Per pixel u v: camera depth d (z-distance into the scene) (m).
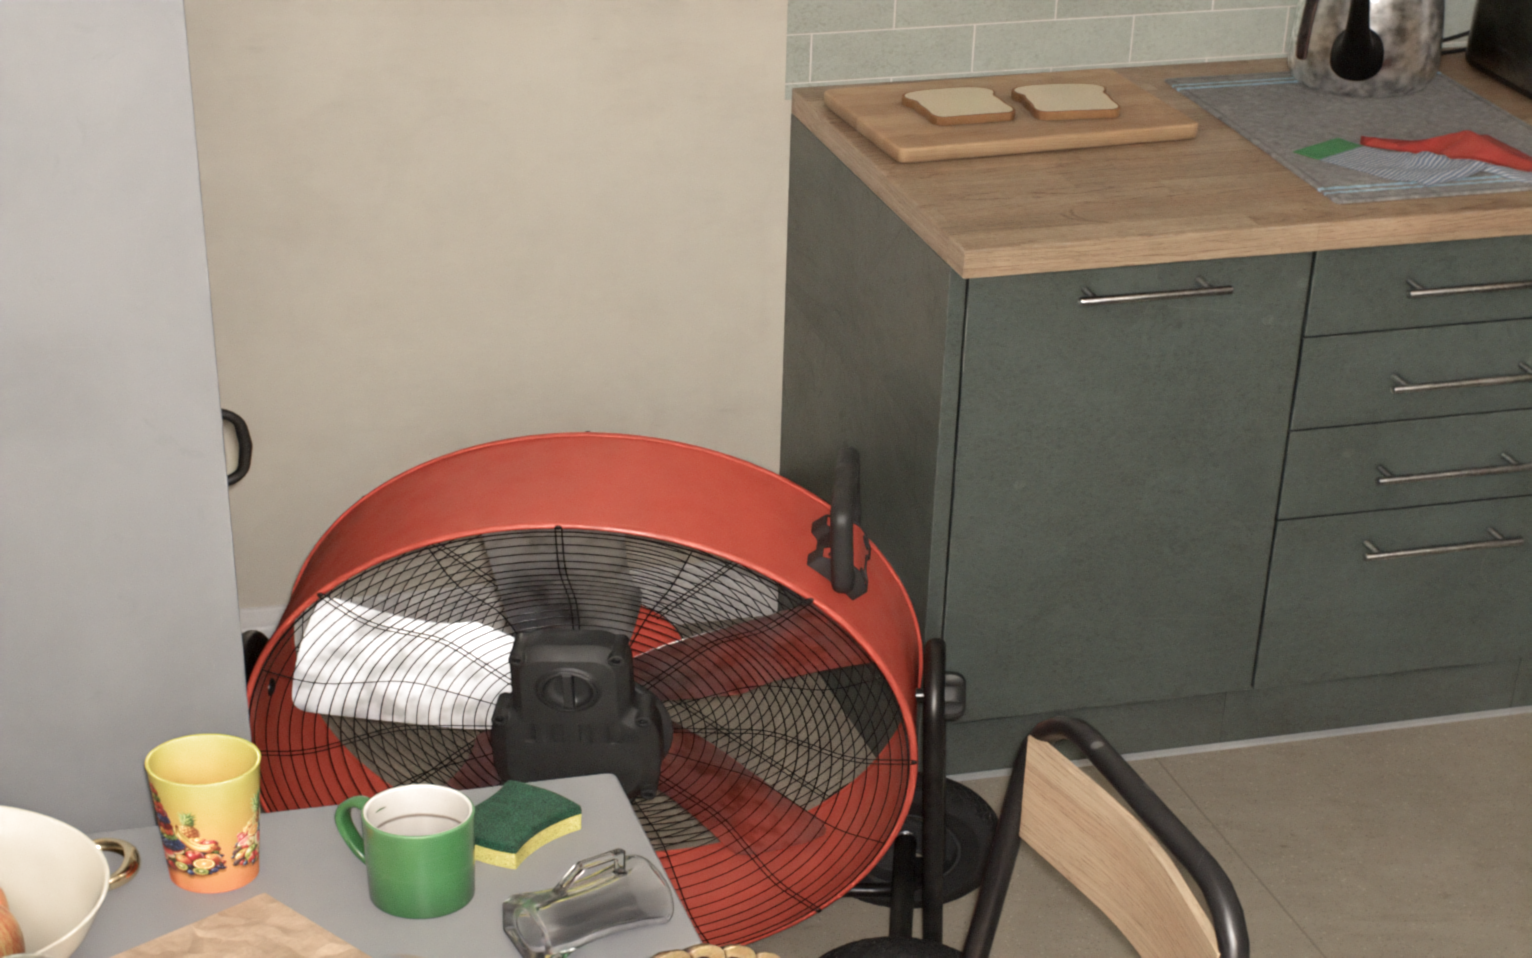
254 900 2.226
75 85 2.164
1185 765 3.707
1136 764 3.708
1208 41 3.756
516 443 3.015
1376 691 3.759
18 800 2.500
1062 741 3.672
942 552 3.382
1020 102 3.532
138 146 2.203
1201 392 3.349
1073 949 3.328
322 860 2.282
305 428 3.736
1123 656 3.536
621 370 3.806
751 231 3.741
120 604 2.418
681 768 3.122
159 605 2.428
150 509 2.376
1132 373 3.310
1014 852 2.456
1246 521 3.469
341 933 2.190
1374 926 3.380
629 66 3.573
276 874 2.262
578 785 2.390
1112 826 2.296
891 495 3.489
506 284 3.695
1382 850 3.531
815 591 2.867
